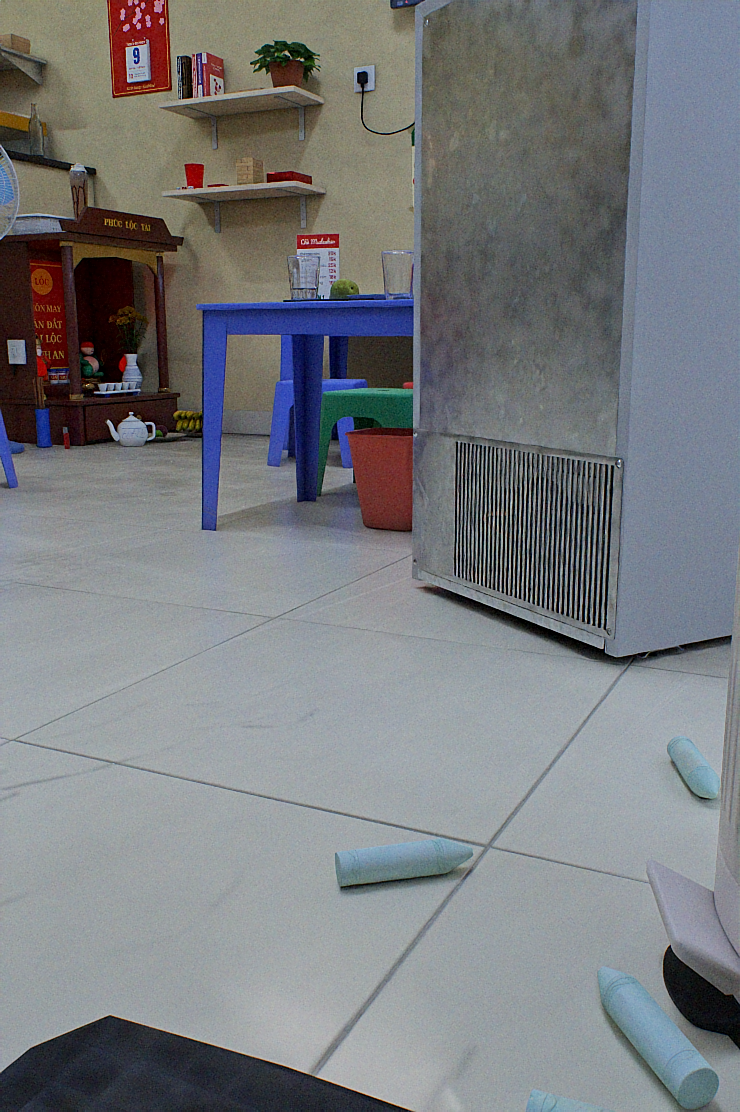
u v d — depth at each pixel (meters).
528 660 1.265
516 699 1.129
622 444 1.176
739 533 1.285
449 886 0.746
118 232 3.828
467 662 1.258
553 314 1.258
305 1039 0.583
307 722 1.063
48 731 1.041
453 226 1.427
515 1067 0.560
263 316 1.989
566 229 1.221
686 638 1.274
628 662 1.257
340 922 0.700
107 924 0.698
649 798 0.886
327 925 0.697
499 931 0.688
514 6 1.261
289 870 0.769
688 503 1.232
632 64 1.100
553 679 1.195
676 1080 0.525
